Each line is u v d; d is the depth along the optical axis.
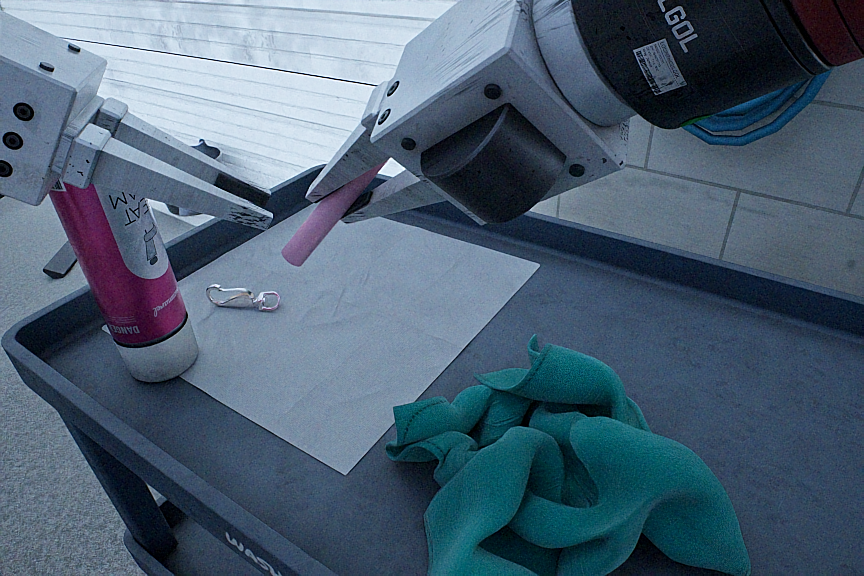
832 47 0.148
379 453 0.434
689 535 0.327
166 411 0.479
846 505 0.377
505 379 0.437
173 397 0.492
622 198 1.367
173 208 2.529
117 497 0.625
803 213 1.141
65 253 2.259
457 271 0.633
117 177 0.274
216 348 0.543
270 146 2.442
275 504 0.401
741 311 0.555
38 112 0.248
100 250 0.423
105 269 0.433
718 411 0.452
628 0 0.161
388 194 0.318
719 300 0.570
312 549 0.372
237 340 0.551
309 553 0.369
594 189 1.399
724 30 0.152
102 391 0.501
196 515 0.387
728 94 0.172
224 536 0.372
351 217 0.350
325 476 0.419
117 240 0.424
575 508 0.330
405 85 0.241
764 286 0.540
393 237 0.700
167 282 0.472
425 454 0.410
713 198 1.237
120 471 0.617
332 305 0.591
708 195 1.241
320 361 0.522
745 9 0.145
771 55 0.154
